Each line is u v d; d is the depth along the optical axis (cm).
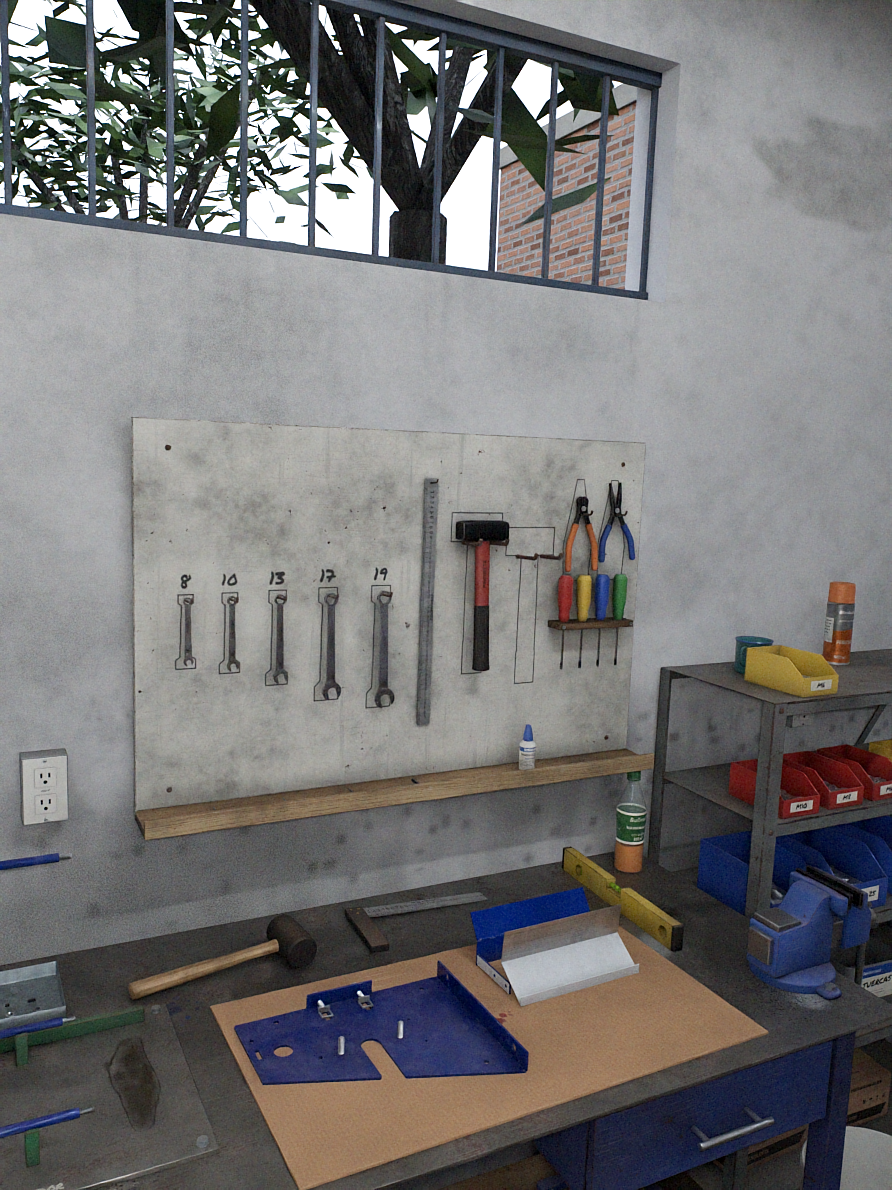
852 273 238.0
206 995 161.5
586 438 209.5
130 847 177.0
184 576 171.5
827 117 227.4
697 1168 225.5
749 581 236.9
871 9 228.9
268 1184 120.3
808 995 168.2
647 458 217.6
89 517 165.8
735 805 210.2
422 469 189.6
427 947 180.0
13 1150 123.4
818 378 237.8
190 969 164.0
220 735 178.6
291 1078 139.5
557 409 205.1
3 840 166.8
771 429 233.2
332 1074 140.7
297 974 169.0
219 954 174.8
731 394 226.0
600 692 217.1
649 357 214.0
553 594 207.7
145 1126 128.7
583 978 168.2
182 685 174.1
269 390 176.8
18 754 166.0
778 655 206.8
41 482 161.6
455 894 202.4
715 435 225.6
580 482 206.8
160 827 165.8
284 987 164.8
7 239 154.3
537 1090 139.5
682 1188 240.6
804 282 231.4
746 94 215.9
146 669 170.8
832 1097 166.7
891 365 248.6
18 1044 139.7
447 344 191.5
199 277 168.4
